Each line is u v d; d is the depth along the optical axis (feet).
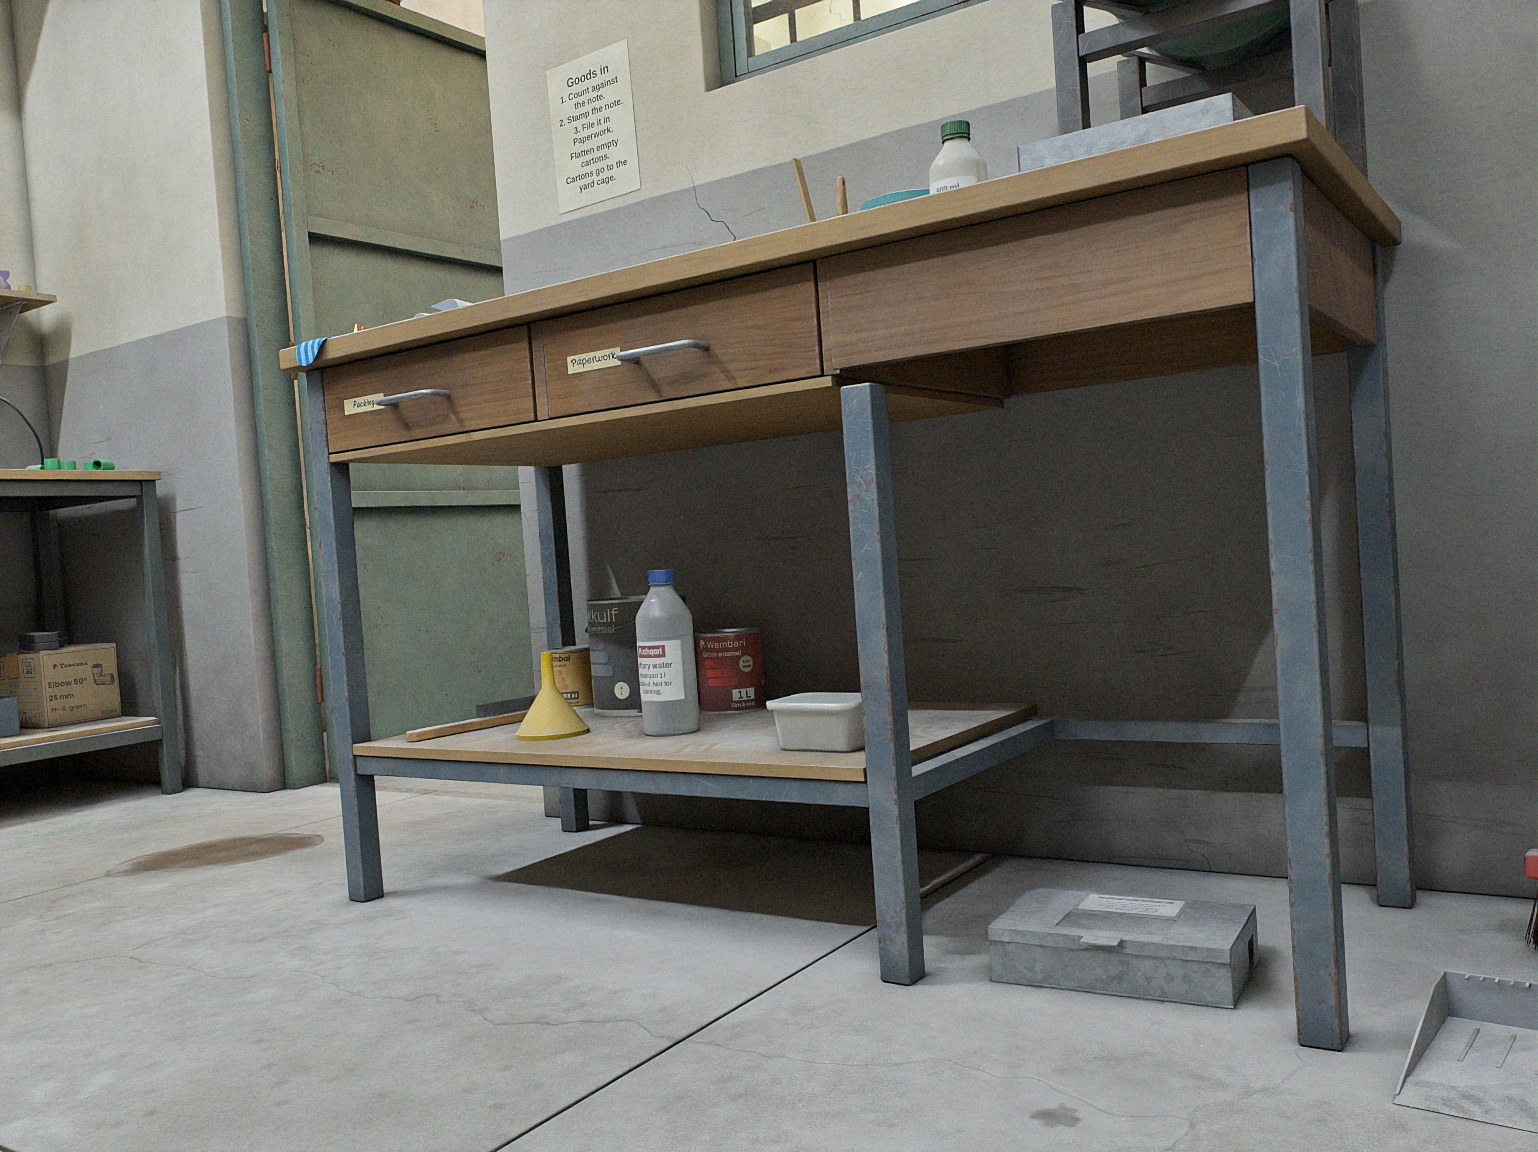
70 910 6.689
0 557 11.053
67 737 9.640
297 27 10.299
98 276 10.807
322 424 6.341
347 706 6.382
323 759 10.277
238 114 9.874
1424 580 5.301
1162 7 4.676
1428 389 5.245
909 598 6.662
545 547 7.698
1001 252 4.283
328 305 10.436
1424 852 5.370
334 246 10.505
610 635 6.757
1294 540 3.816
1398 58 5.226
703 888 6.236
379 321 10.841
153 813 9.427
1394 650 5.114
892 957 4.698
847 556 6.856
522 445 6.155
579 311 5.378
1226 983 4.242
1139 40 4.673
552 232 7.889
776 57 7.098
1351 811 5.520
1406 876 5.145
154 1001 5.109
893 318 4.527
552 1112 3.819
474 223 11.742
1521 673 5.127
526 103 7.938
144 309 10.453
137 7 10.222
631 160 7.498
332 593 6.386
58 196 11.079
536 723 6.097
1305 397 3.779
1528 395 5.049
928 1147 3.431
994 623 6.401
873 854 4.714
